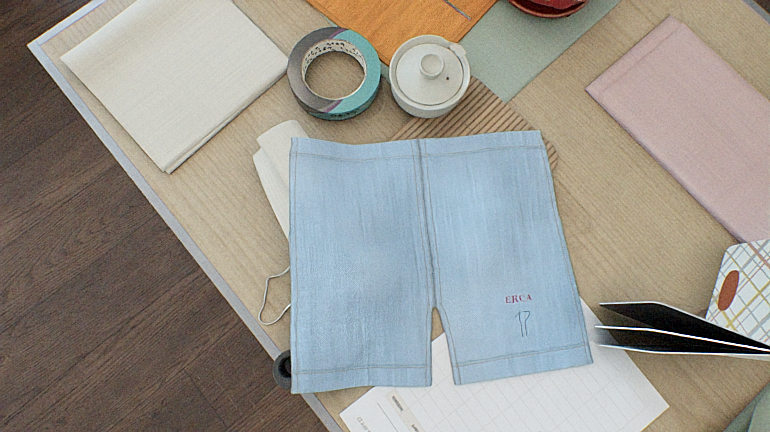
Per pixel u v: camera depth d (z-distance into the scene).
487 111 0.607
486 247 0.561
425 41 0.583
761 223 0.576
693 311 0.563
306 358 0.511
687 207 0.588
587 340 0.553
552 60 0.626
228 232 0.578
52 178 1.376
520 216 0.574
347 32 0.602
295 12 0.639
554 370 0.547
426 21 0.632
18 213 1.355
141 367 1.273
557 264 0.569
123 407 1.252
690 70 0.620
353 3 0.637
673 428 0.537
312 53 0.607
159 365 1.274
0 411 1.248
